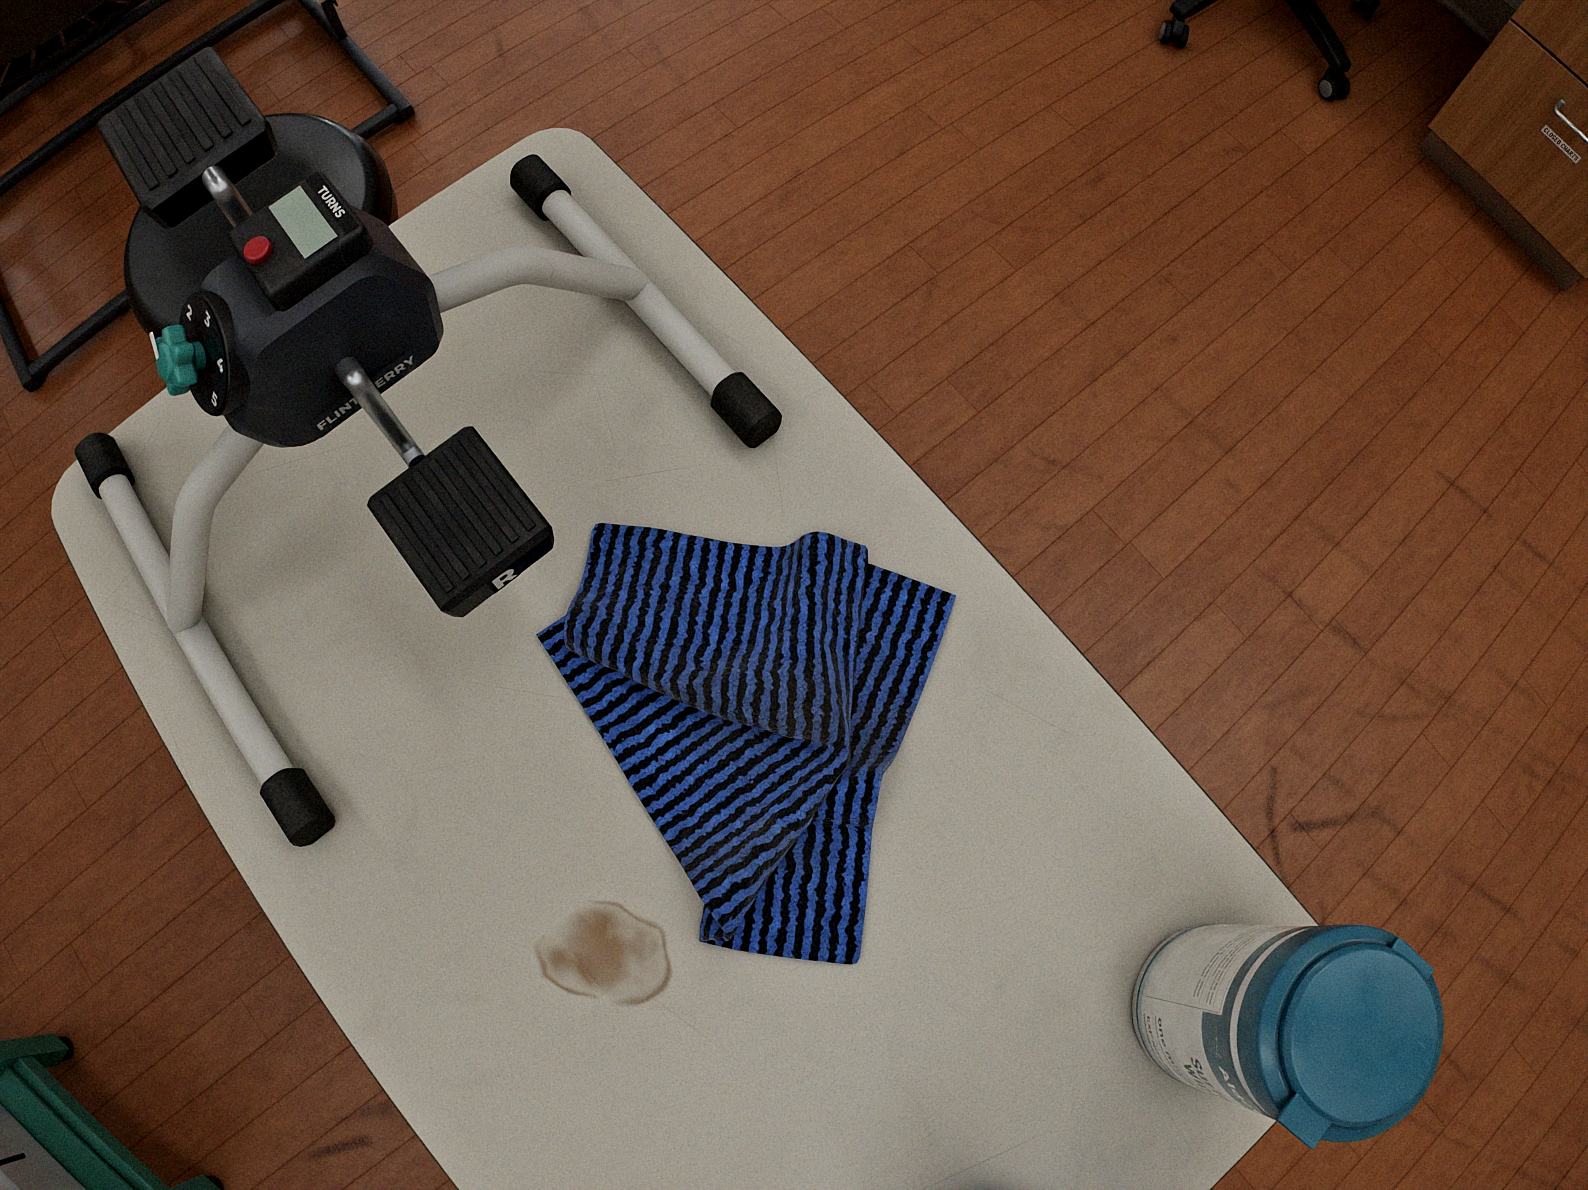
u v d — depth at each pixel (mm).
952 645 686
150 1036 1251
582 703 666
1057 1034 610
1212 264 1661
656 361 748
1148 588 1480
